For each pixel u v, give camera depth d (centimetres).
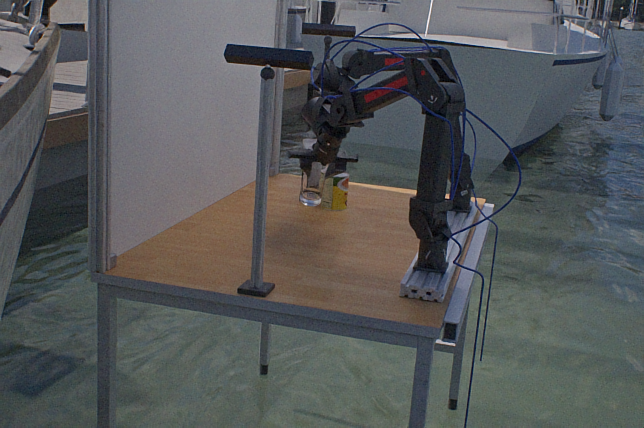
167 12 190.2
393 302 166.1
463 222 223.0
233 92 238.0
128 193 183.3
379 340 159.2
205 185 226.5
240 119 246.5
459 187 232.4
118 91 172.9
